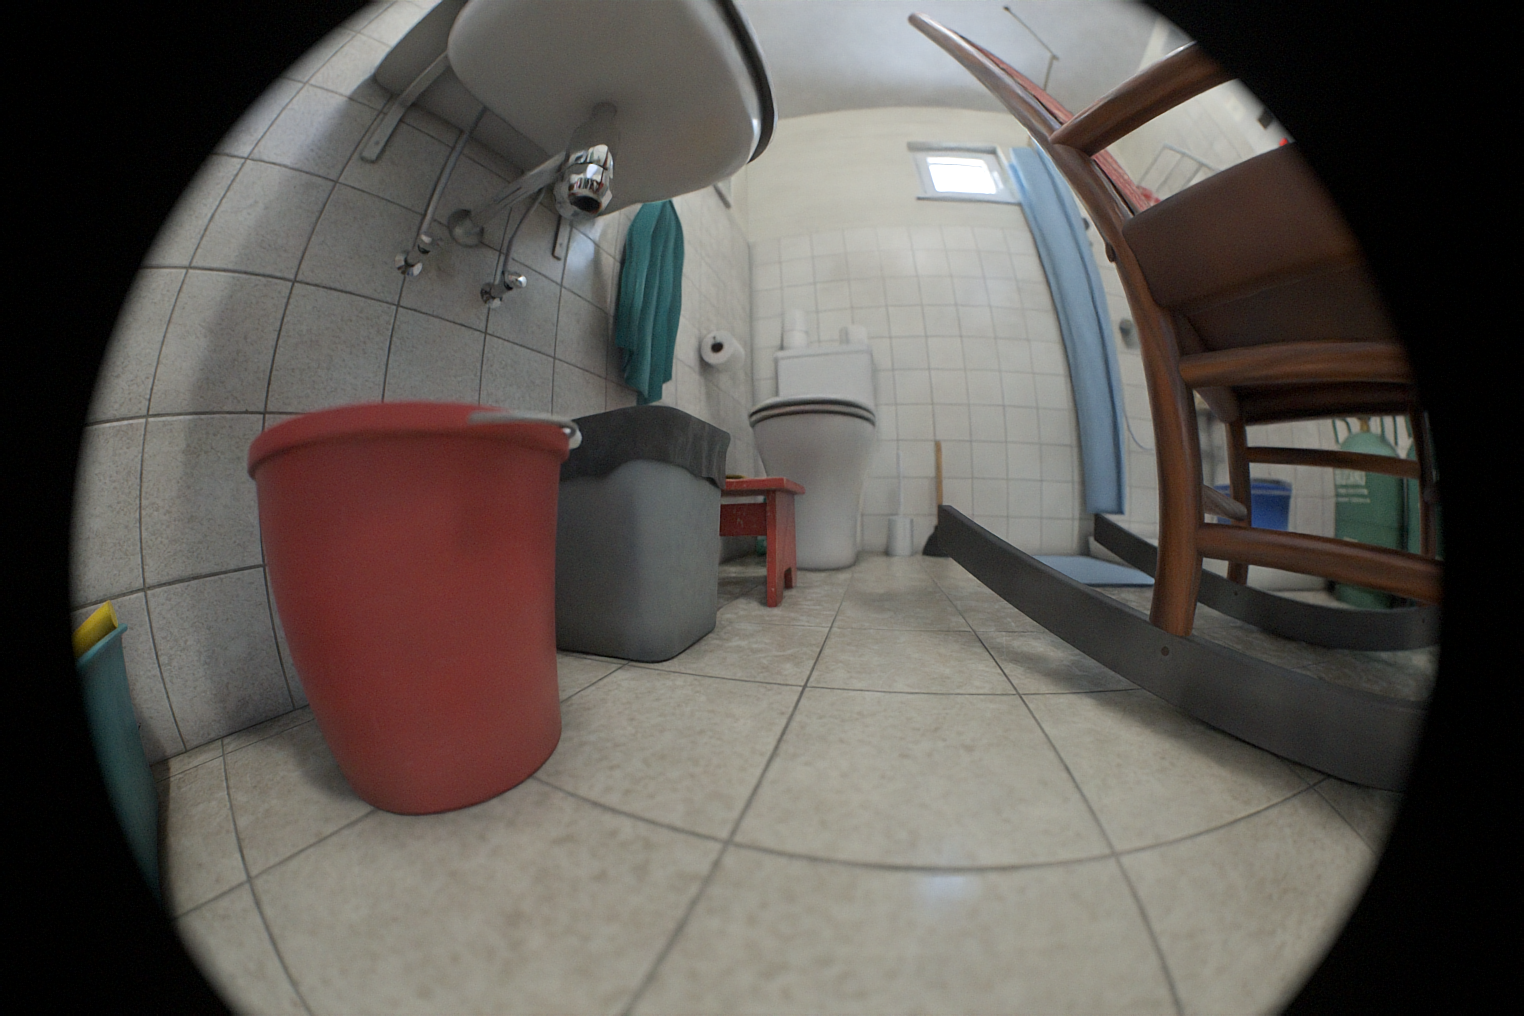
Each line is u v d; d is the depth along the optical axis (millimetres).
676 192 453
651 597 408
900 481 1398
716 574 540
